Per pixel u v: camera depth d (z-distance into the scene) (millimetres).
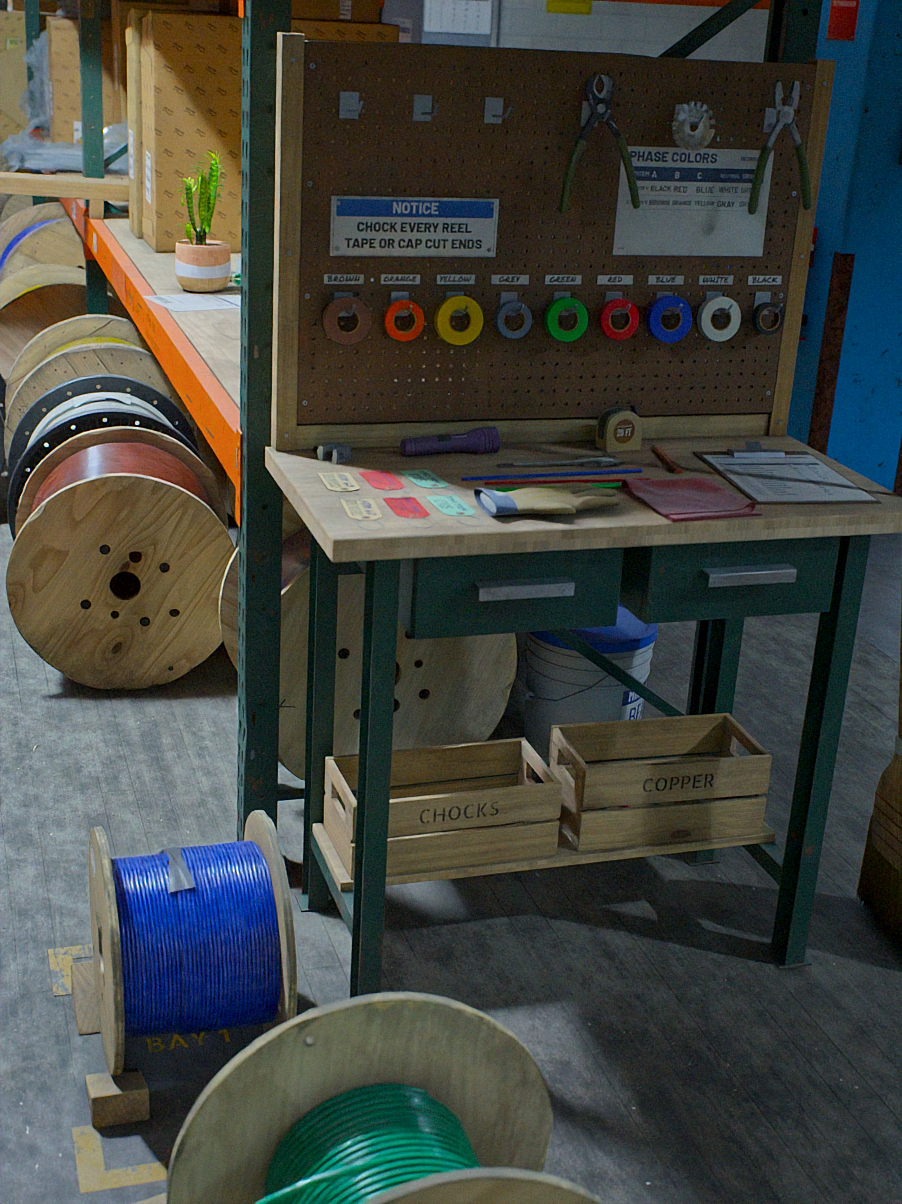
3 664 4139
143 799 3499
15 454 4759
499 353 2870
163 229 4885
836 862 3405
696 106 2765
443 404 2873
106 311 5814
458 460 2823
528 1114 2062
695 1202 2410
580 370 2930
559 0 13127
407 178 2706
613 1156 2495
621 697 3591
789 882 3021
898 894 3095
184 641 4005
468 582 2509
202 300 4214
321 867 2983
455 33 9929
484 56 2670
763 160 2828
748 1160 2505
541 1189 1681
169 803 3489
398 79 2641
